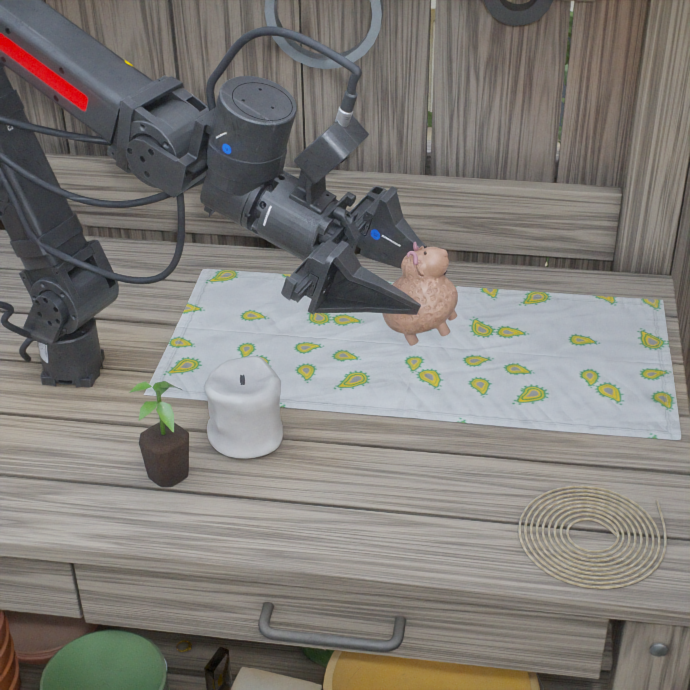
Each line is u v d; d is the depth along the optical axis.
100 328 1.338
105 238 1.494
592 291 1.385
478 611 1.067
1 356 1.299
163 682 1.452
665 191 1.355
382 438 1.182
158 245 1.479
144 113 0.993
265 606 1.096
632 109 1.388
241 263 1.443
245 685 1.562
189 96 1.027
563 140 1.423
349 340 1.312
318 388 1.245
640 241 1.396
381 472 1.142
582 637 1.066
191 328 1.334
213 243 1.579
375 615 1.089
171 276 1.422
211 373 1.160
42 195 1.153
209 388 1.128
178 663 1.742
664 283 1.396
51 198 1.161
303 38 0.913
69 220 1.174
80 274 1.185
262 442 1.153
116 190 1.480
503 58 1.375
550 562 1.044
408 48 1.386
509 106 1.408
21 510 1.107
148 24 1.417
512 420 1.200
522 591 1.020
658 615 1.008
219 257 1.455
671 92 1.287
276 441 1.162
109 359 1.292
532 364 1.273
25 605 1.159
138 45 1.434
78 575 1.118
